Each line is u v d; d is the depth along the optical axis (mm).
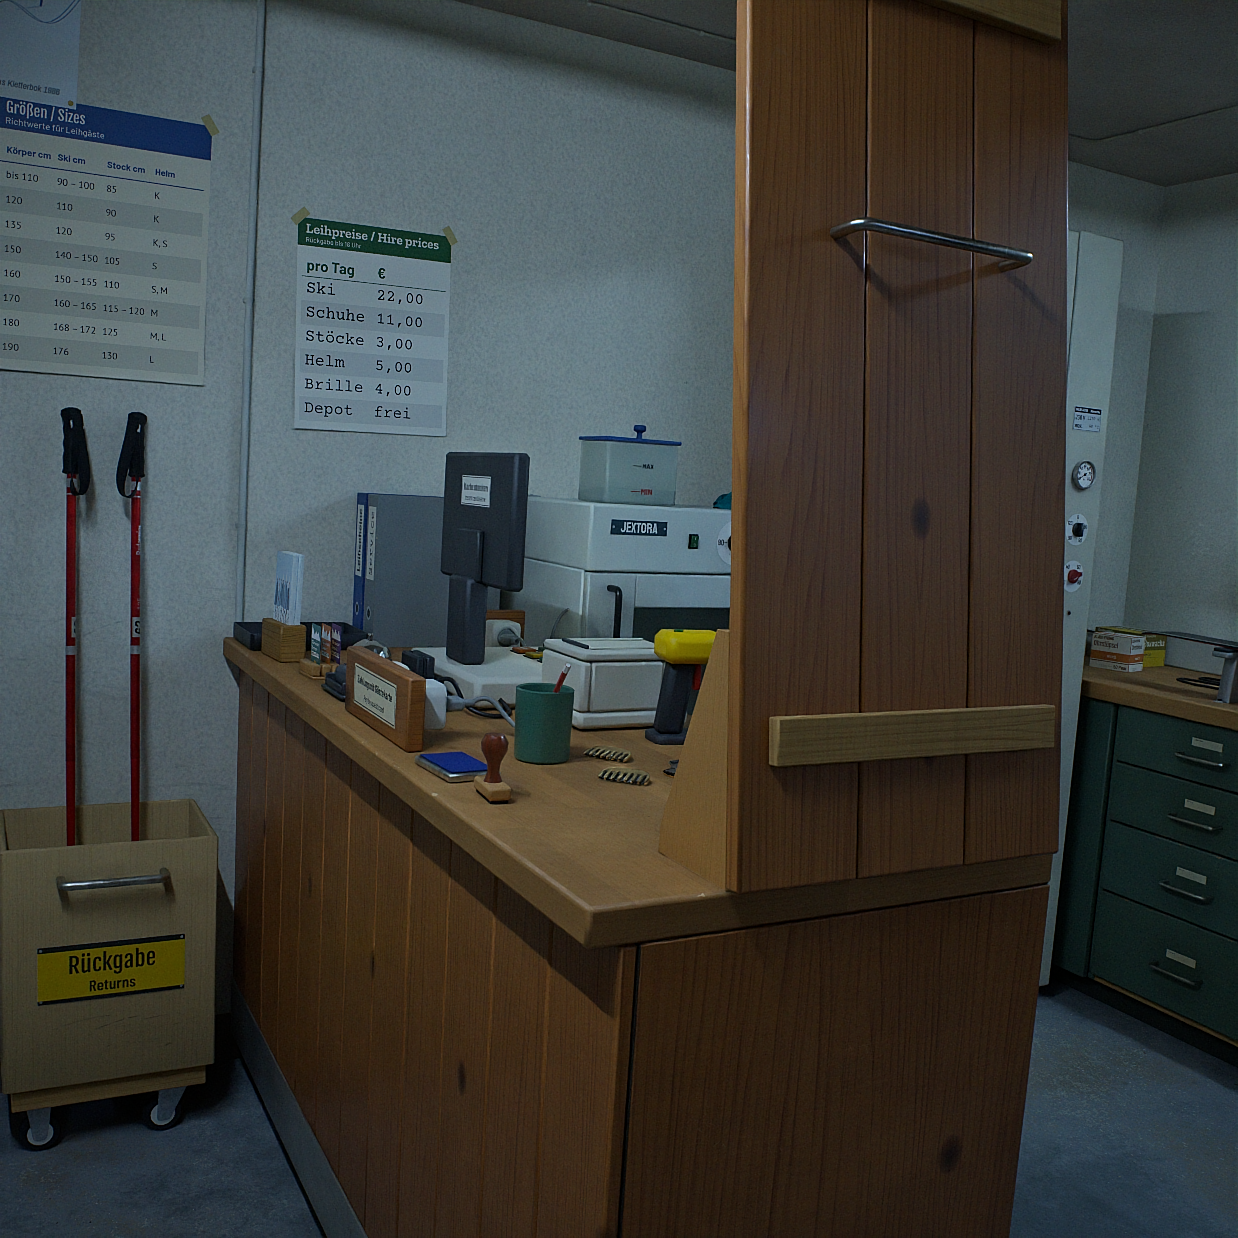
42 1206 2111
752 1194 1205
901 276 1196
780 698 1136
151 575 2500
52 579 2411
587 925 1079
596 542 2443
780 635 1134
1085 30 2574
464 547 2081
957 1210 1350
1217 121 3096
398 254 2658
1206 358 3636
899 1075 1280
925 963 1277
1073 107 3080
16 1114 2404
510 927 1315
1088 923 3288
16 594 2383
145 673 2518
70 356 2372
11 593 2379
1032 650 1290
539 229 2805
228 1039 2694
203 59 2421
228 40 2439
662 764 1652
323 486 2645
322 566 2666
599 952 1133
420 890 1574
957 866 1249
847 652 1172
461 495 2128
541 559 2637
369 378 2659
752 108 1109
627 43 2847
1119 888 3198
